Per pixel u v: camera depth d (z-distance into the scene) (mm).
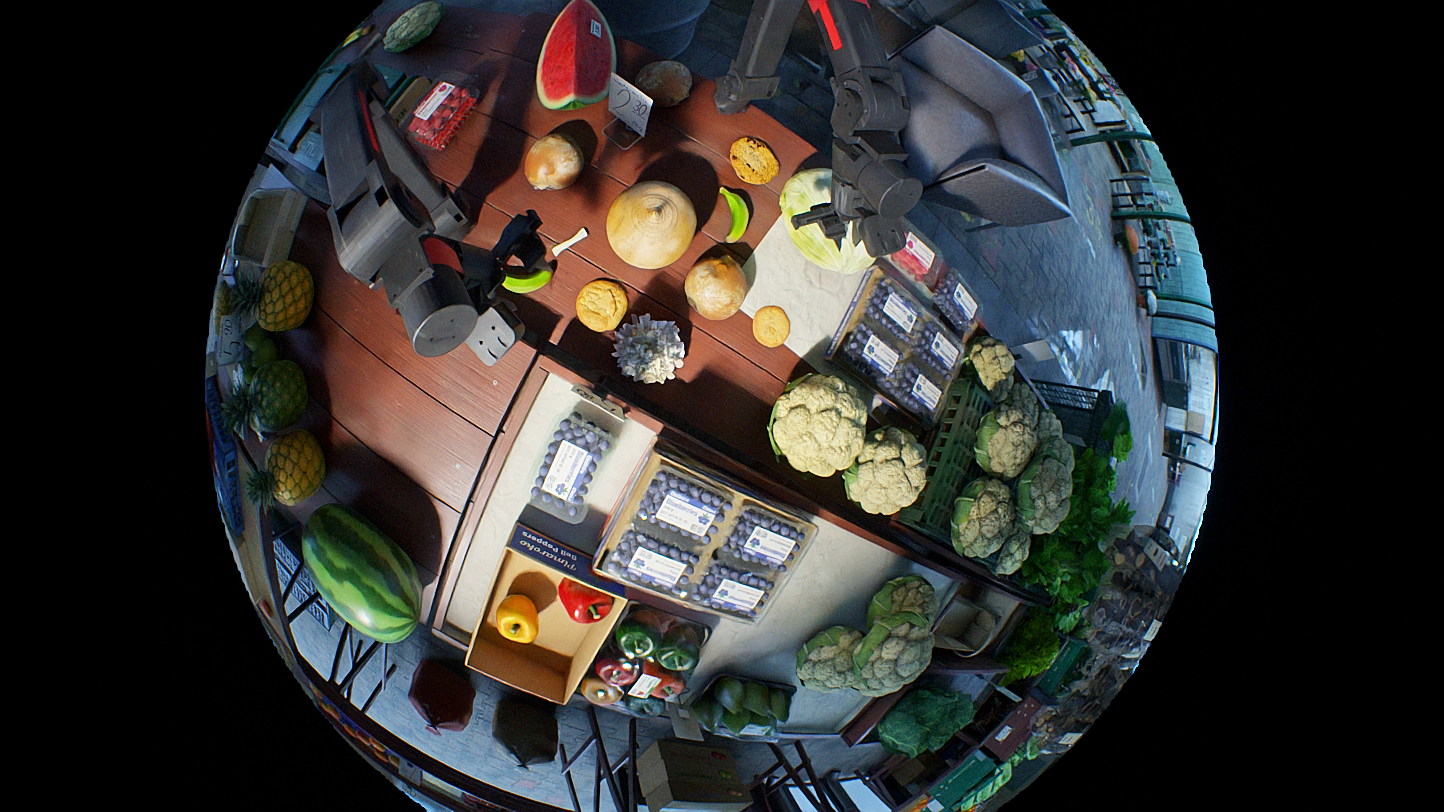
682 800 1274
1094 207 2264
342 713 464
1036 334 2040
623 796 1451
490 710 1497
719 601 592
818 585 771
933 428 841
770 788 1778
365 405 516
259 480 281
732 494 634
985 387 845
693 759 1666
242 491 401
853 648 689
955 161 1222
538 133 589
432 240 281
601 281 645
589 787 1702
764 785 1965
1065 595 1060
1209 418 1944
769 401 741
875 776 2076
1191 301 1593
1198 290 1585
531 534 600
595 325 649
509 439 578
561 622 650
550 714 1580
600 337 661
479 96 544
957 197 1268
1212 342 1174
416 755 609
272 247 344
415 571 502
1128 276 2575
